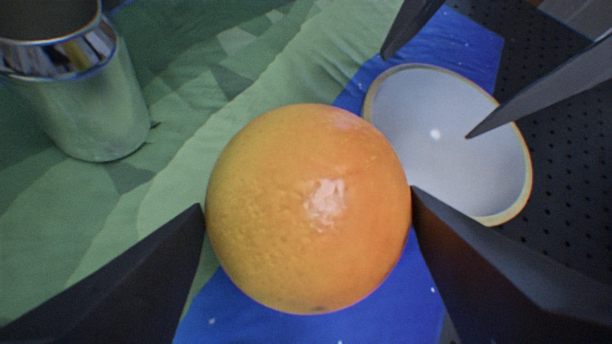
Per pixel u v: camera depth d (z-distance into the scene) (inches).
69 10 7.40
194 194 9.55
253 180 3.33
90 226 8.43
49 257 7.88
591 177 14.85
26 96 6.33
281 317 8.64
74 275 7.85
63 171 8.88
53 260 7.88
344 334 8.86
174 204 9.26
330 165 3.28
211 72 11.80
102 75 6.59
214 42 12.51
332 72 13.47
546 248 12.20
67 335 2.29
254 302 8.63
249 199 3.29
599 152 15.91
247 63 12.46
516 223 12.38
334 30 14.77
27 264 7.70
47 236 8.07
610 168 15.55
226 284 8.65
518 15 20.31
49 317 2.44
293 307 3.65
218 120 10.94
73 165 9.02
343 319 9.04
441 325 9.71
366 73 14.00
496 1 20.40
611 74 3.16
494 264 2.51
